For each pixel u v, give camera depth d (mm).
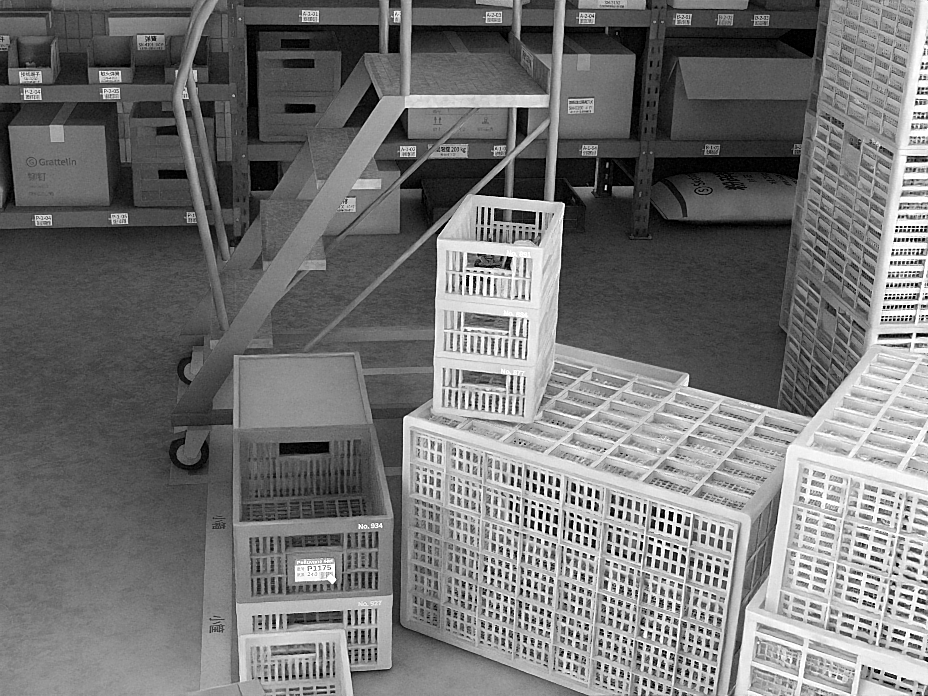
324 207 3228
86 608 2864
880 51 3187
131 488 3345
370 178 3229
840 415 2162
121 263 4835
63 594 2909
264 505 2919
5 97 4720
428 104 3175
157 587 2948
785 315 4431
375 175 3254
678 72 5082
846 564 2049
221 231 3731
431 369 4066
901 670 2030
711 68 5046
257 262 4889
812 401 3621
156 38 5040
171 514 3236
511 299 2529
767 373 4122
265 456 2900
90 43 4799
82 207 4963
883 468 1977
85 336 4215
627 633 2551
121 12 5081
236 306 3533
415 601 2932
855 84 3308
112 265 4813
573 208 5271
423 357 4149
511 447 2548
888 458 2030
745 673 2175
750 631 2145
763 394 3980
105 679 2644
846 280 3390
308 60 5244
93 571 2996
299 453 3166
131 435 3607
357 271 4836
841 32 3401
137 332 4257
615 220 5488
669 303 4643
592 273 4896
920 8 2971
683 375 3213
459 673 2703
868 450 2042
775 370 4145
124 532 3153
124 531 3157
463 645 2773
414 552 2765
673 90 5125
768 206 5430
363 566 2709
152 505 3272
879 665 2047
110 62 4976
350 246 5085
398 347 4214
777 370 4145
